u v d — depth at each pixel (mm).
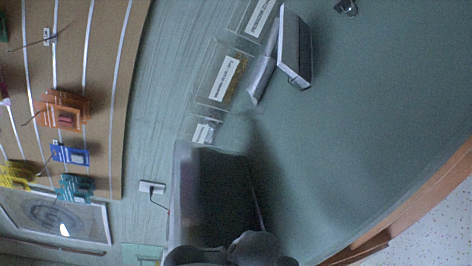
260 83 287
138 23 410
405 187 102
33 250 1004
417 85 104
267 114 285
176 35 474
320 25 211
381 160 122
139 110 584
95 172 664
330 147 170
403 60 115
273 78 291
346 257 468
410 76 110
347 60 167
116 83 489
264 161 265
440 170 338
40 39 342
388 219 428
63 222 833
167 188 848
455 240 470
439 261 495
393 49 123
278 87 273
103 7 358
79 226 885
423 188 366
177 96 590
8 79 361
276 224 211
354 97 155
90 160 624
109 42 415
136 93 546
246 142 327
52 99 414
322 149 178
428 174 96
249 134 323
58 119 417
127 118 589
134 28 414
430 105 95
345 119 160
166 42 479
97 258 1229
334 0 192
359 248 519
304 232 172
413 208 590
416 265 567
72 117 426
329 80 186
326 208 157
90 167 643
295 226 185
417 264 565
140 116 598
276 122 259
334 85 179
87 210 810
